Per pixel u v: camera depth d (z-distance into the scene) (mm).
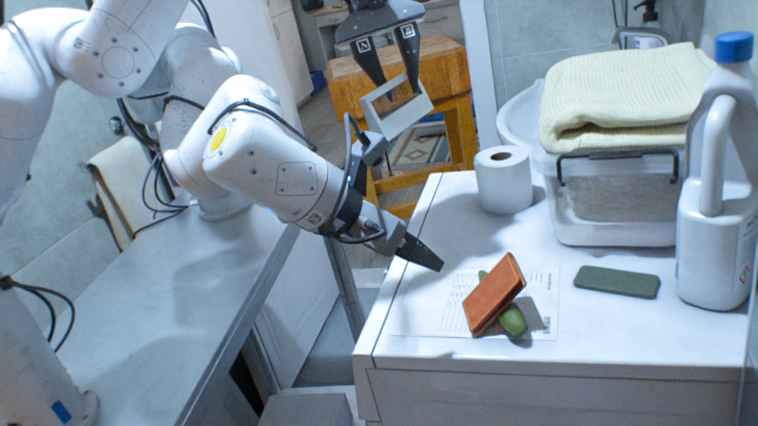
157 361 828
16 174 619
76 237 1310
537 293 837
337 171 574
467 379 773
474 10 1776
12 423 681
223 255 1084
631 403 715
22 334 666
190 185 579
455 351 768
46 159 1246
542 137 857
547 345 739
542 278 867
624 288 793
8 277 646
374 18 828
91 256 1348
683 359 668
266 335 1867
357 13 826
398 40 847
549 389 741
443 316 838
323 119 4951
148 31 597
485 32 1800
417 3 834
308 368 2091
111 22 571
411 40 843
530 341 753
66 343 926
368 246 576
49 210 1246
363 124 2381
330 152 4148
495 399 778
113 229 1384
